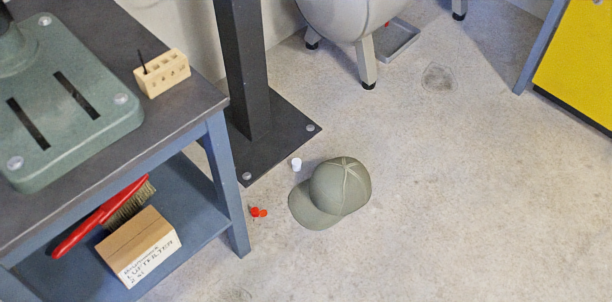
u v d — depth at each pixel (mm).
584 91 1563
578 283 1340
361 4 1413
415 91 1759
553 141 1633
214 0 1221
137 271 1073
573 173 1557
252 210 1434
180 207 1215
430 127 1660
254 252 1381
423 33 1946
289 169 1550
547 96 1740
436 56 1868
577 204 1489
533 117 1694
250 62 1343
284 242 1400
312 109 1701
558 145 1623
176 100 876
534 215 1465
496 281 1341
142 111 836
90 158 799
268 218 1446
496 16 2017
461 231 1430
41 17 949
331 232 1421
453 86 1776
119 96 816
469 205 1482
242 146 1589
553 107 1723
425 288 1327
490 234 1426
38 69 863
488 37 1938
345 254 1381
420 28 1964
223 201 1137
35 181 740
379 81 1786
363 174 1416
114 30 987
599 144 1629
